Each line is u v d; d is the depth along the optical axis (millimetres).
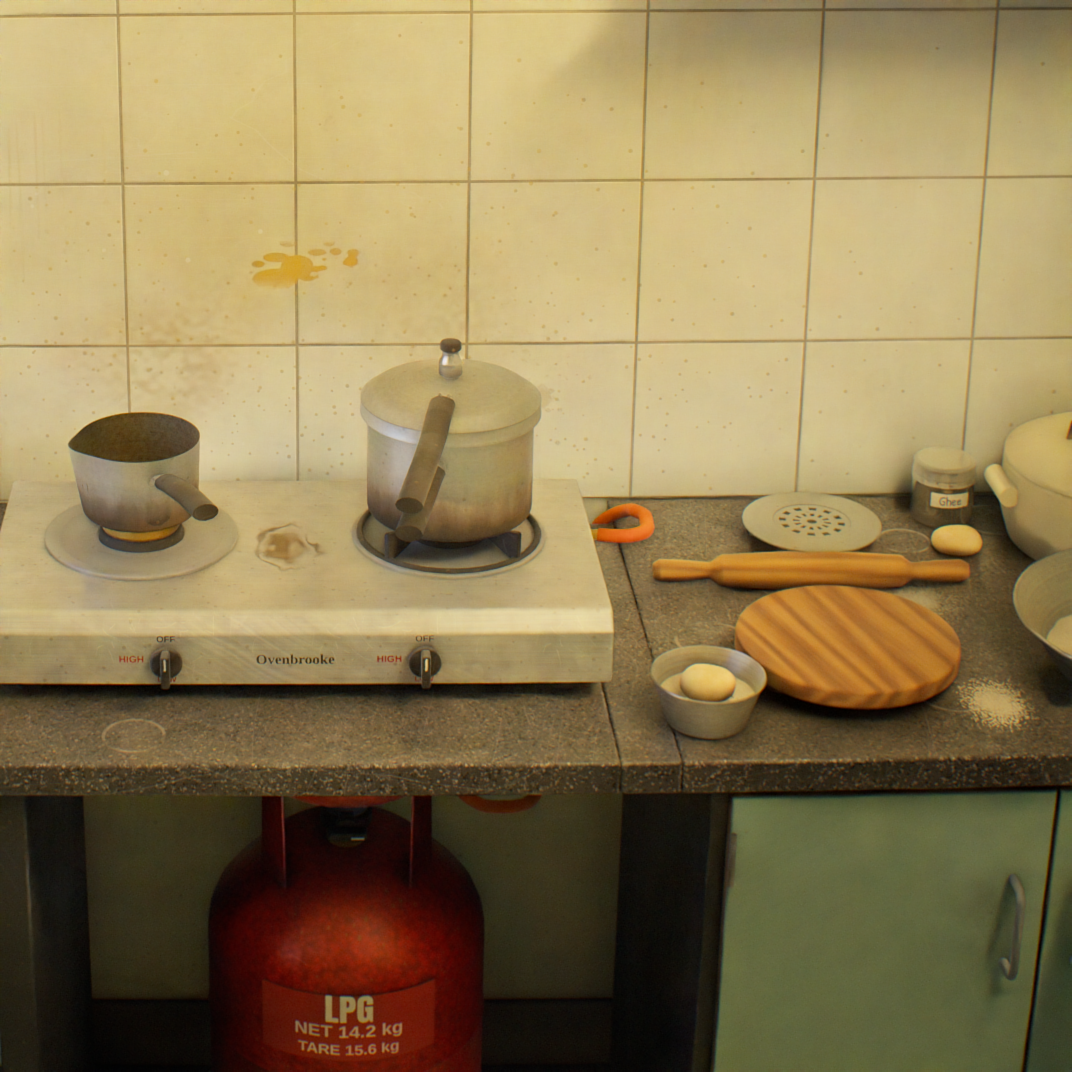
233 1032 2580
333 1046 2506
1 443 2824
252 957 2533
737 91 2687
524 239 2741
